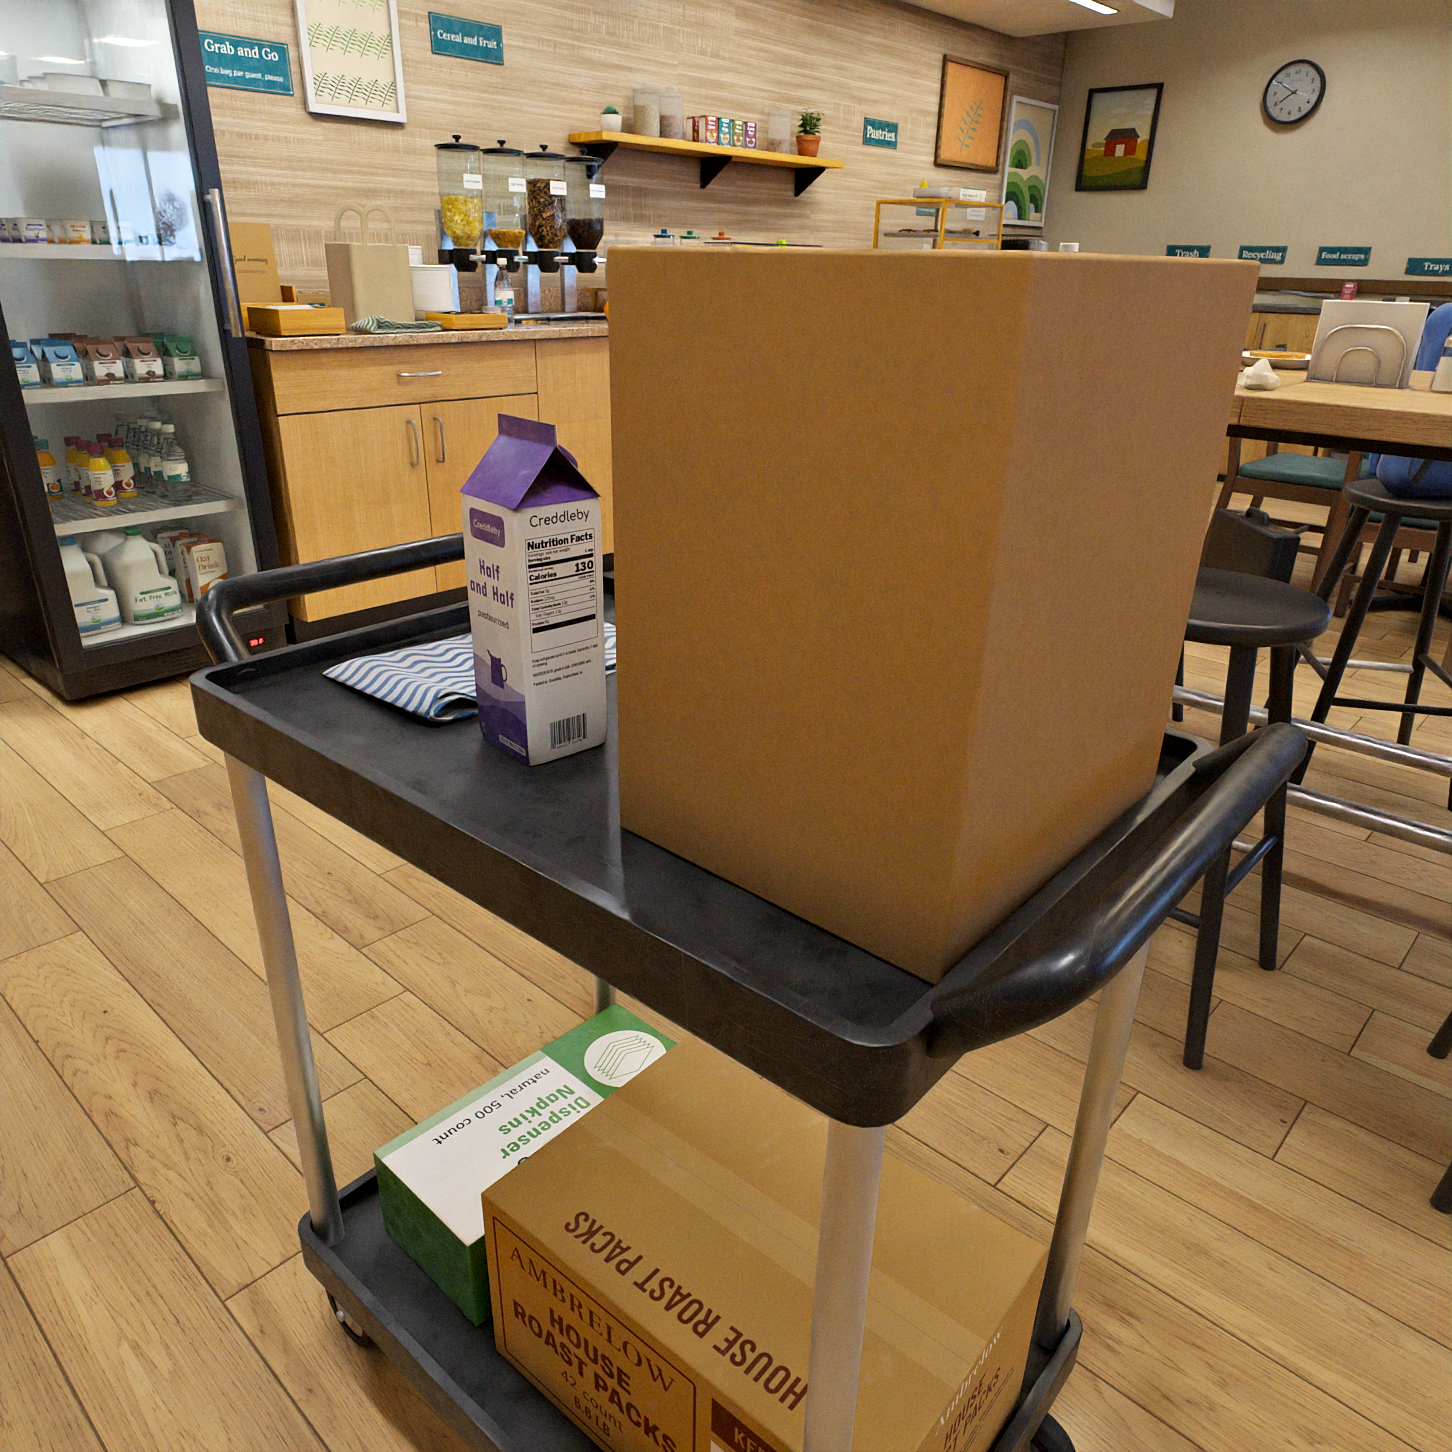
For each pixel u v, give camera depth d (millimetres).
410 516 3327
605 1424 895
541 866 595
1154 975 1842
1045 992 444
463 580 3542
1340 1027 1725
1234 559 3773
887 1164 954
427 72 3634
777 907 601
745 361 503
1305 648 2611
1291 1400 1153
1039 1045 1670
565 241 4014
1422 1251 1333
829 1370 576
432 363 3231
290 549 3114
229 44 3171
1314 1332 1228
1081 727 574
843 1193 524
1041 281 408
